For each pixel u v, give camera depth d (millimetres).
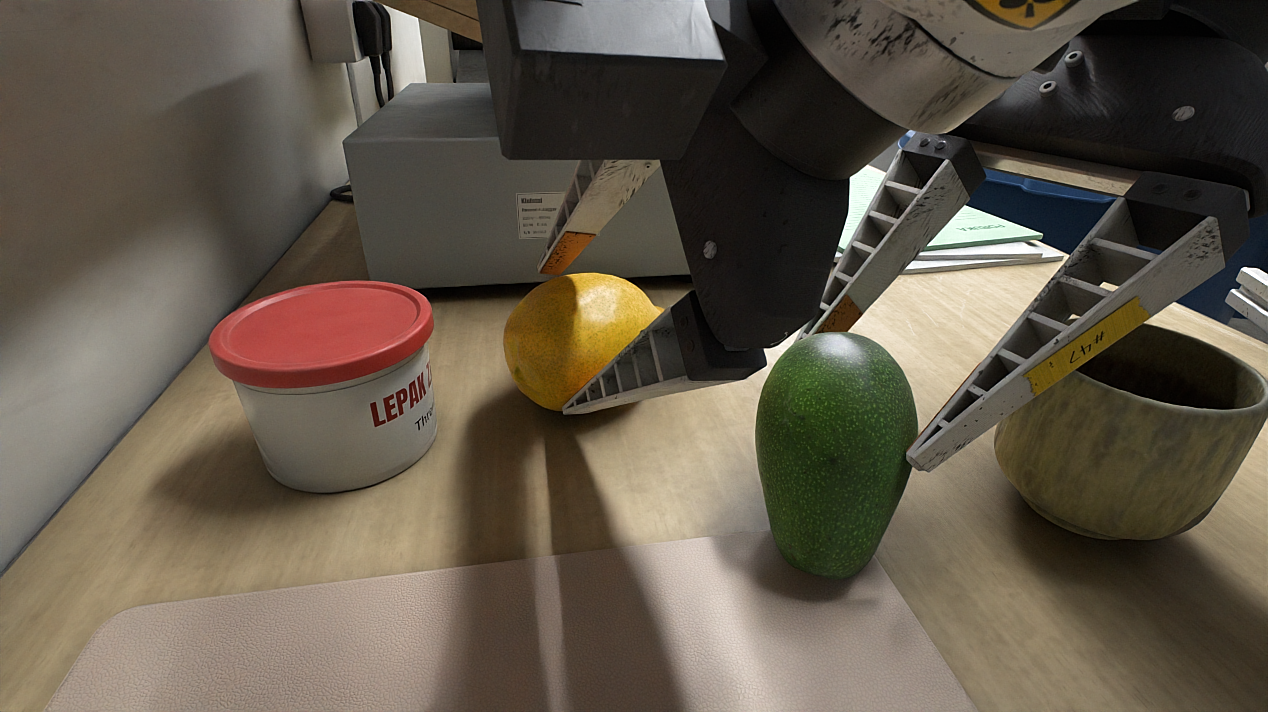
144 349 359
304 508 284
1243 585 254
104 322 327
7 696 206
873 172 816
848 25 142
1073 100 246
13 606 236
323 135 723
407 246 454
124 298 344
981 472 313
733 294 196
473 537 270
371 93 985
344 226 638
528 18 124
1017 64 145
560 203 458
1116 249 213
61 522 274
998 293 512
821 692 207
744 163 190
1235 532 280
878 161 4026
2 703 204
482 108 546
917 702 205
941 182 281
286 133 606
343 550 263
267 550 262
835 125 168
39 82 294
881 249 283
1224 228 201
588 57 125
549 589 242
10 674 213
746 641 223
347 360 260
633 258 489
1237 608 244
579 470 310
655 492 297
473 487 298
